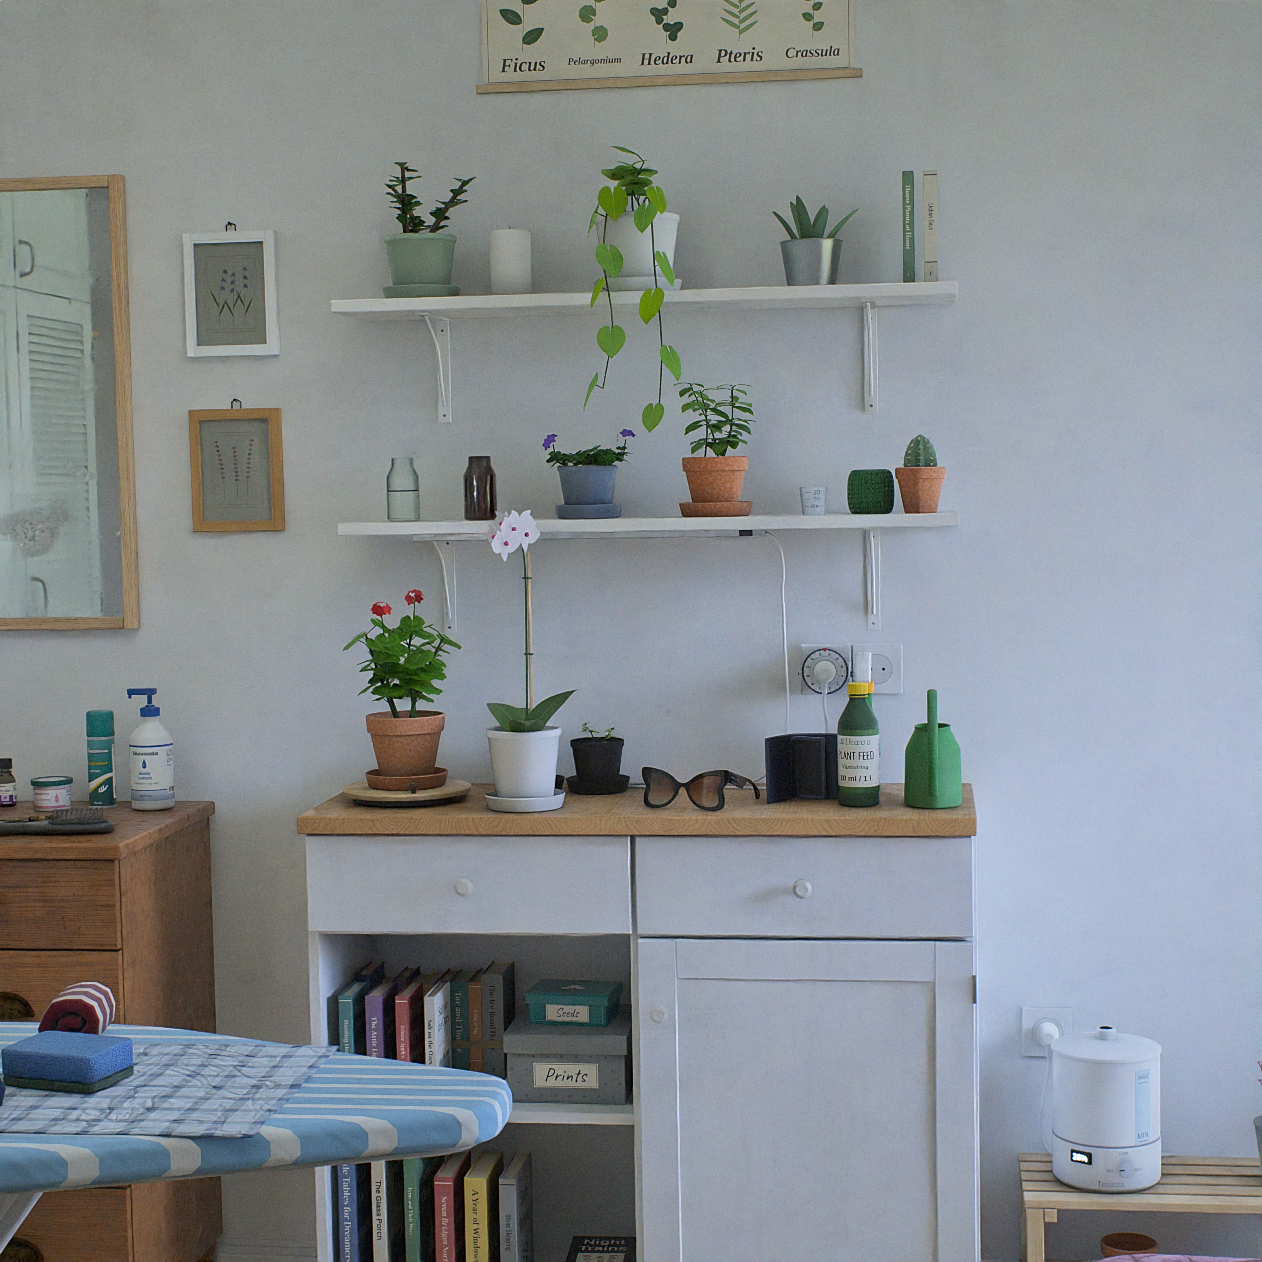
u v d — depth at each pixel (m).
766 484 3.669
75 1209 3.429
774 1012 3.380
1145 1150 3.451
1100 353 3.582
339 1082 1.860
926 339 3.617
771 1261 3.409
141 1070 1.908
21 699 3.870
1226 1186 3.475
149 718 3.716
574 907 3.405
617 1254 3.603
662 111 3.648
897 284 3.420
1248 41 3.517
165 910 3.598
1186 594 3.591
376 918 3.448
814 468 3.657
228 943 3.851
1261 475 3.562
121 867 3.404
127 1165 1.703
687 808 3.436
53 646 3.855
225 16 3.734
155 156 3.768
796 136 3.622
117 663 3.841
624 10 3.640
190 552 3.810
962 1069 3.343
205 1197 3.781
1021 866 3.659
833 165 3.617
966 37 3.574
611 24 3.645
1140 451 3.585
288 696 3.805
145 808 3.705
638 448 3.693
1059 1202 3.424
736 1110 3.399
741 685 3.699
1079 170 3.566
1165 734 3.612
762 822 3.334
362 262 3.733
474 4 3.677
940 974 3.337
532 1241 3.651
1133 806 3.627
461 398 3.727
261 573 3.795
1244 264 3.542
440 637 3.580
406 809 3.482
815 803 3.463
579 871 3.400
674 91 3.643
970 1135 3.349
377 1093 1.824
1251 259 3.540
